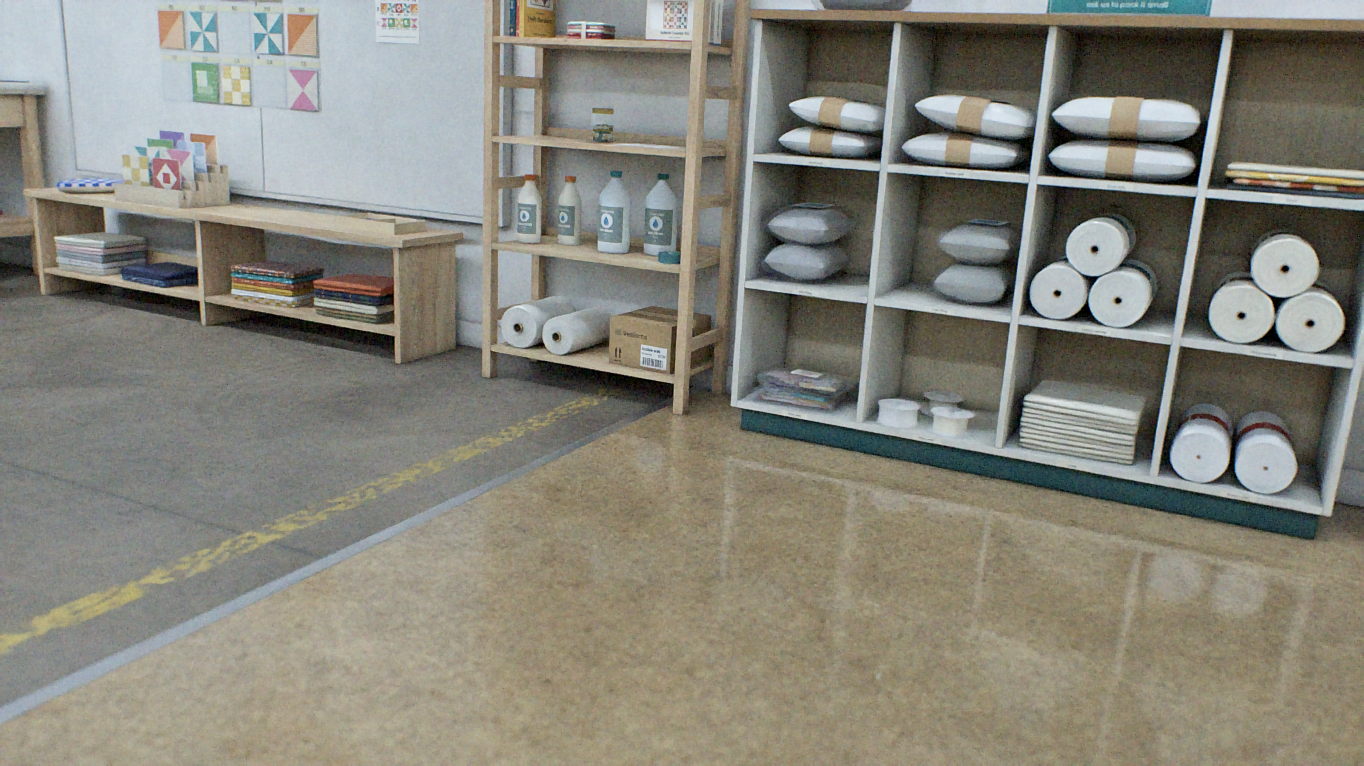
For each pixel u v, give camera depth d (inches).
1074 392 122.44
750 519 106.22
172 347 159.51
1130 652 83.82
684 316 136.57
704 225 148.42
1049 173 119.11
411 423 130.22
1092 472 115.98
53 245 190.38
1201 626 88.85
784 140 126.54
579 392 147.71
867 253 137.98
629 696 73.79
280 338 168.62
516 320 149.66
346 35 166.42
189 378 143.97
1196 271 121.57
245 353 158.42
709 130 145.25
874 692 76.03
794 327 144.49
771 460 124.08
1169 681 79.78
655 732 69.78
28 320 171.15
